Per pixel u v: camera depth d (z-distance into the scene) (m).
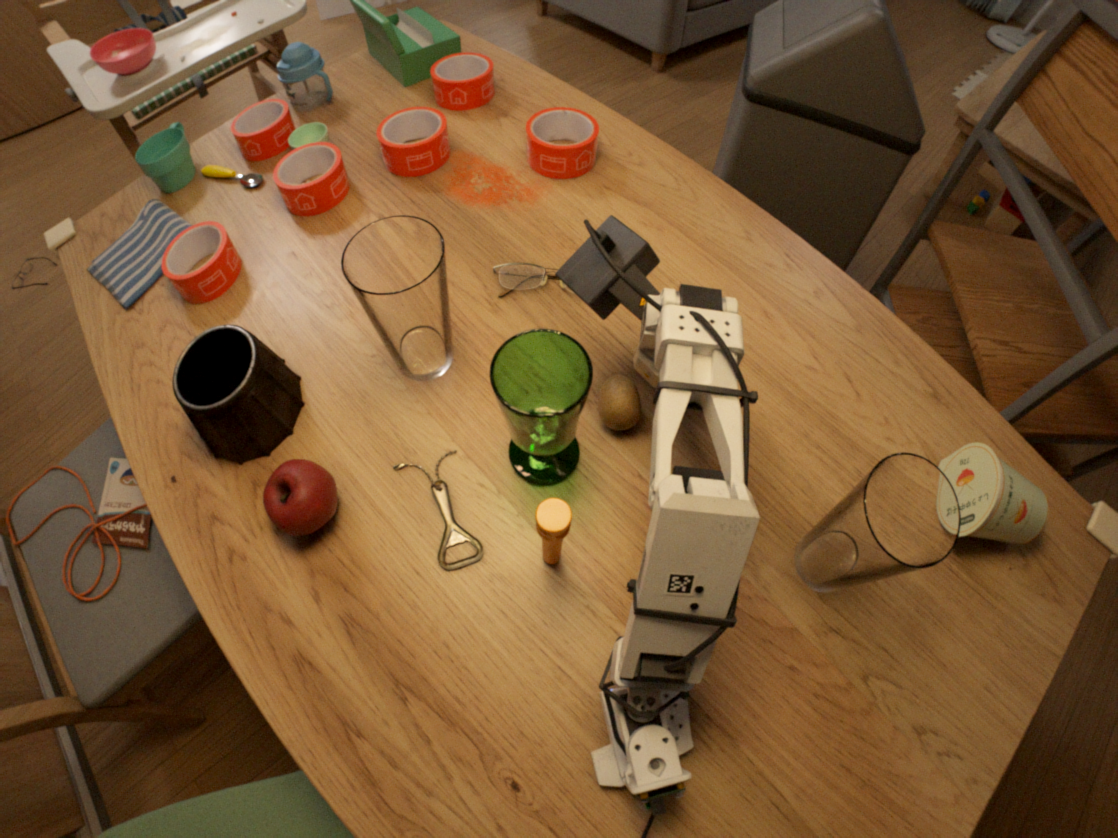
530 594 0.489
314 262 0.653
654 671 0.334
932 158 1.883
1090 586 0.479
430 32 0.776
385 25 0.712
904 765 0.410
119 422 0.553
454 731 0.434
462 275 0.643
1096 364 0.614
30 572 0.717
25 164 1.858
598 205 0.697
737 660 0.463
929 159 1.878
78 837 0.822
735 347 0.351
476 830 0.395
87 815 0.839
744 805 0.404
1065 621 0.463
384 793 0.406
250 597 0.477
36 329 1.459
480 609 0.482
